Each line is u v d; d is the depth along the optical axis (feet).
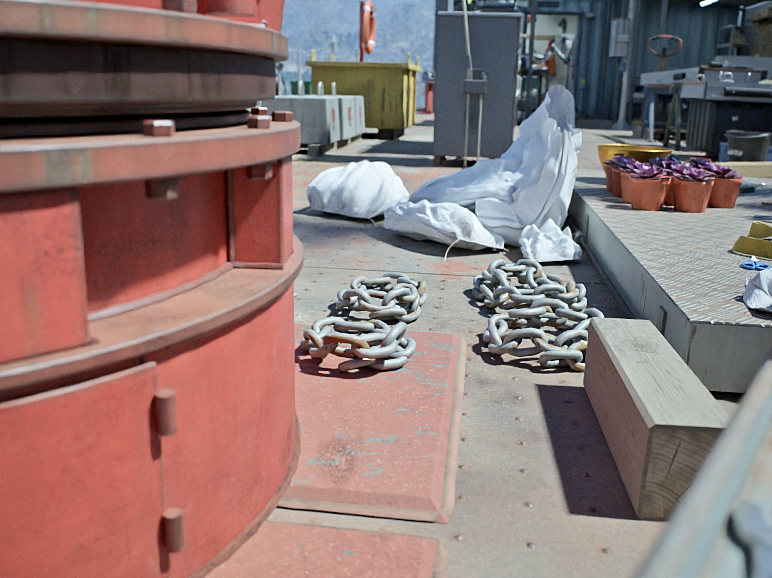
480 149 14.755
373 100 22.130
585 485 2.934
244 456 2.377
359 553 2.365
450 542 2.539
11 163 1.536
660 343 3.435
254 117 2.304
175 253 2.230
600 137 27.736
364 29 31.502
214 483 2.234
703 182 7.072
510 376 4.049
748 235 6.023
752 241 5.244
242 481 2.382
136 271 2.090
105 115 1.970
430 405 3.504
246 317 2.292
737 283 4.468
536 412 3.600
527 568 2.407
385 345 3.819
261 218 2.551
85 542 1.845
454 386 3.814
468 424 3.452
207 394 2.145
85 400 1.772
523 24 48.208
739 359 3.726
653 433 2.595
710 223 6.617
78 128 1.821
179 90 1.956
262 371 2.444
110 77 1.760
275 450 2.631
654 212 7.145
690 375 3.046
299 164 14.800
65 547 1.808
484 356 4.346
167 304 2.141
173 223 2.203
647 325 3.702
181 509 2.118
